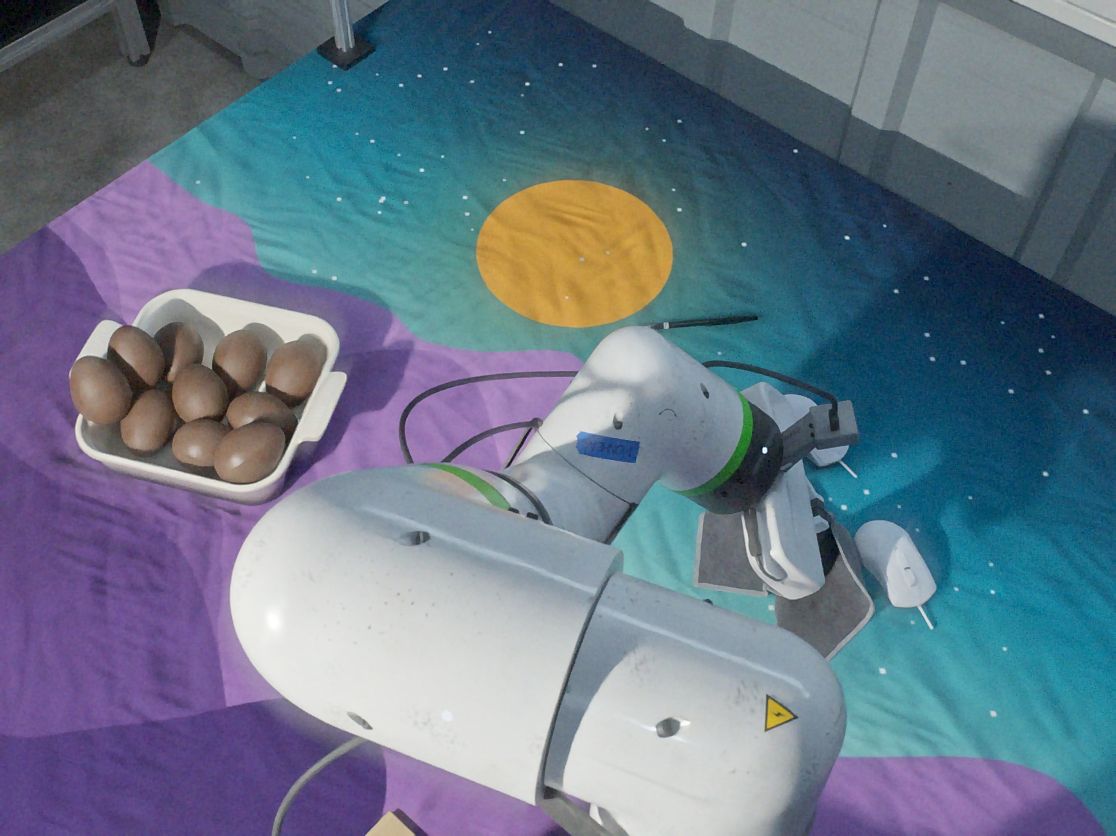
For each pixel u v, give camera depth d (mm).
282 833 1133
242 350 1376
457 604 545
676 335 1477
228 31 2971
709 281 1527
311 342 1425
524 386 1431
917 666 1232
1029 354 1464
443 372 1442
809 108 1901
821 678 541
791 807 534
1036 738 1190
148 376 1340
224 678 1220
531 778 545
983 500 1346
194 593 1274
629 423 969
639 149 1664
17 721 1193
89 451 1298
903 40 1676
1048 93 1612
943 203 1842
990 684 1222
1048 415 1412
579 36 1802
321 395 1328
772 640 554
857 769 1171
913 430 1399
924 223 1587
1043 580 1289
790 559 1070
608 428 971
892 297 1514
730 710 528
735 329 1483
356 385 1431
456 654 540
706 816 534
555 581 551
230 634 1248
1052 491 1353
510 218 1588
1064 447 1387
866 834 1136
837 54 1801
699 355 1460
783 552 1067
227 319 1435
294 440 1307
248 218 1585
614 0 2037
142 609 1263
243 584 573
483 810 1146
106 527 1319
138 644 1241
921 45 1689
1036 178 1706
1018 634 1253
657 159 1653
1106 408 1419
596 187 1621
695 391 989
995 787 1162
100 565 1292
